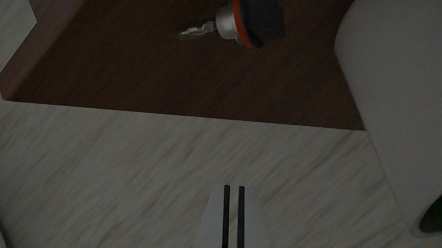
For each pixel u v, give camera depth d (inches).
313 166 29.62
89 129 38.09
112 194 36.80
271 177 30.87
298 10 18.30
